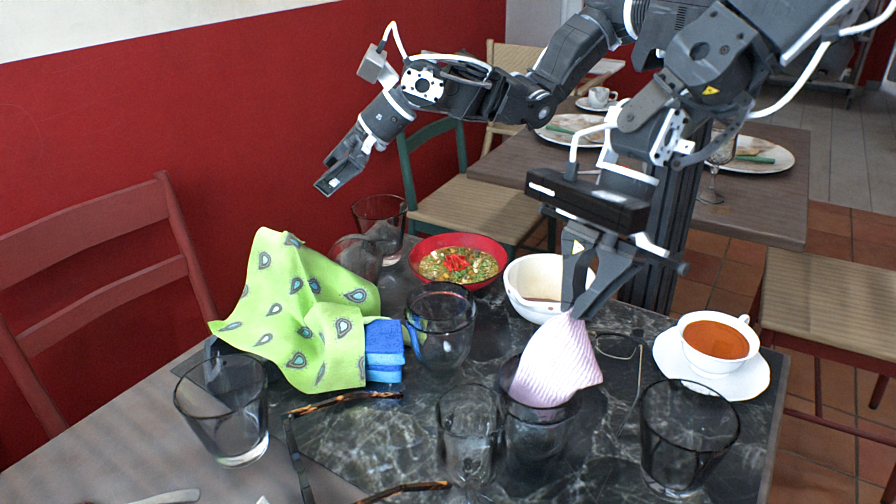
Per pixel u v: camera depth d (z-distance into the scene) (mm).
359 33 1572
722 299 2148
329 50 1489
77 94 982
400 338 731
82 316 1017
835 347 1262
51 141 965
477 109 789
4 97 887
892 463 1485
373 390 724
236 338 754
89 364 1132
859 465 1483
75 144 1002
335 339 715
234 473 618
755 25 460
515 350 789
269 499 590
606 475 610
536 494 590
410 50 1796
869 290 1401
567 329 558
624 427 667
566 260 575
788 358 772
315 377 715
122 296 1077
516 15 2603
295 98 1431
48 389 1071
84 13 957
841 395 1706
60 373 1084
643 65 807
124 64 1040
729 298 2154
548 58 874
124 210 1042
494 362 768
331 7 1455
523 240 1751
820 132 3819
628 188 522
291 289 771
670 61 497
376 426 672
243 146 1330
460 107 770
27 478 609
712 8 480
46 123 951
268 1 1282
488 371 753
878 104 4411
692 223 1144
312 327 757
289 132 1444
